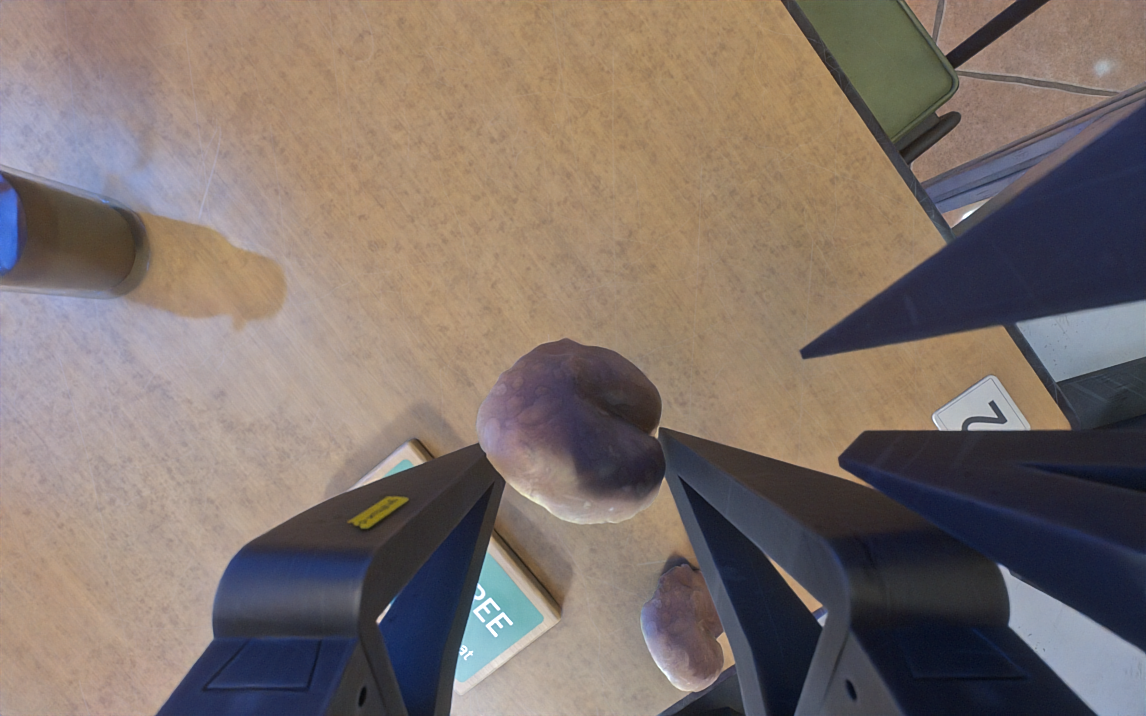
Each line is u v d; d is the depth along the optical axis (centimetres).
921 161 90.2
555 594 25.2
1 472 25.6
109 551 25.8
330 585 5.4
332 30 22.8
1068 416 23.4
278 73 23.1
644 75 22.5
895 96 45.6
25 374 25.0
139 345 24.6
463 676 24.6
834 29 45.2
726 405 23.9
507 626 24.2
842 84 22.3
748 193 22.9
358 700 5.5
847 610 5.2
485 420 10.9
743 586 8.8
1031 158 42.6
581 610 25.2
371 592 5.6
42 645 26.5
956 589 5.1
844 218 22.9
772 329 23.5
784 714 7.5
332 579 5.4
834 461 24.0
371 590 5.6
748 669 8.0
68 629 26.3
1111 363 32.8
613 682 25.6
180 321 24.4
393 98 23.0
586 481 10.0
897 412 23.7
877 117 45.8
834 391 23.7
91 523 25.7
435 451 24.7
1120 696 35.1
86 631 26.3
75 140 23.7
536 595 24.1
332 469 24.9
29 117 23.7
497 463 10.4
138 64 23.3
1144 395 32.1
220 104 23.3
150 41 23.1
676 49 22.4
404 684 7.9
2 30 23.3
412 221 23.6
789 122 22.5
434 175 23.3
